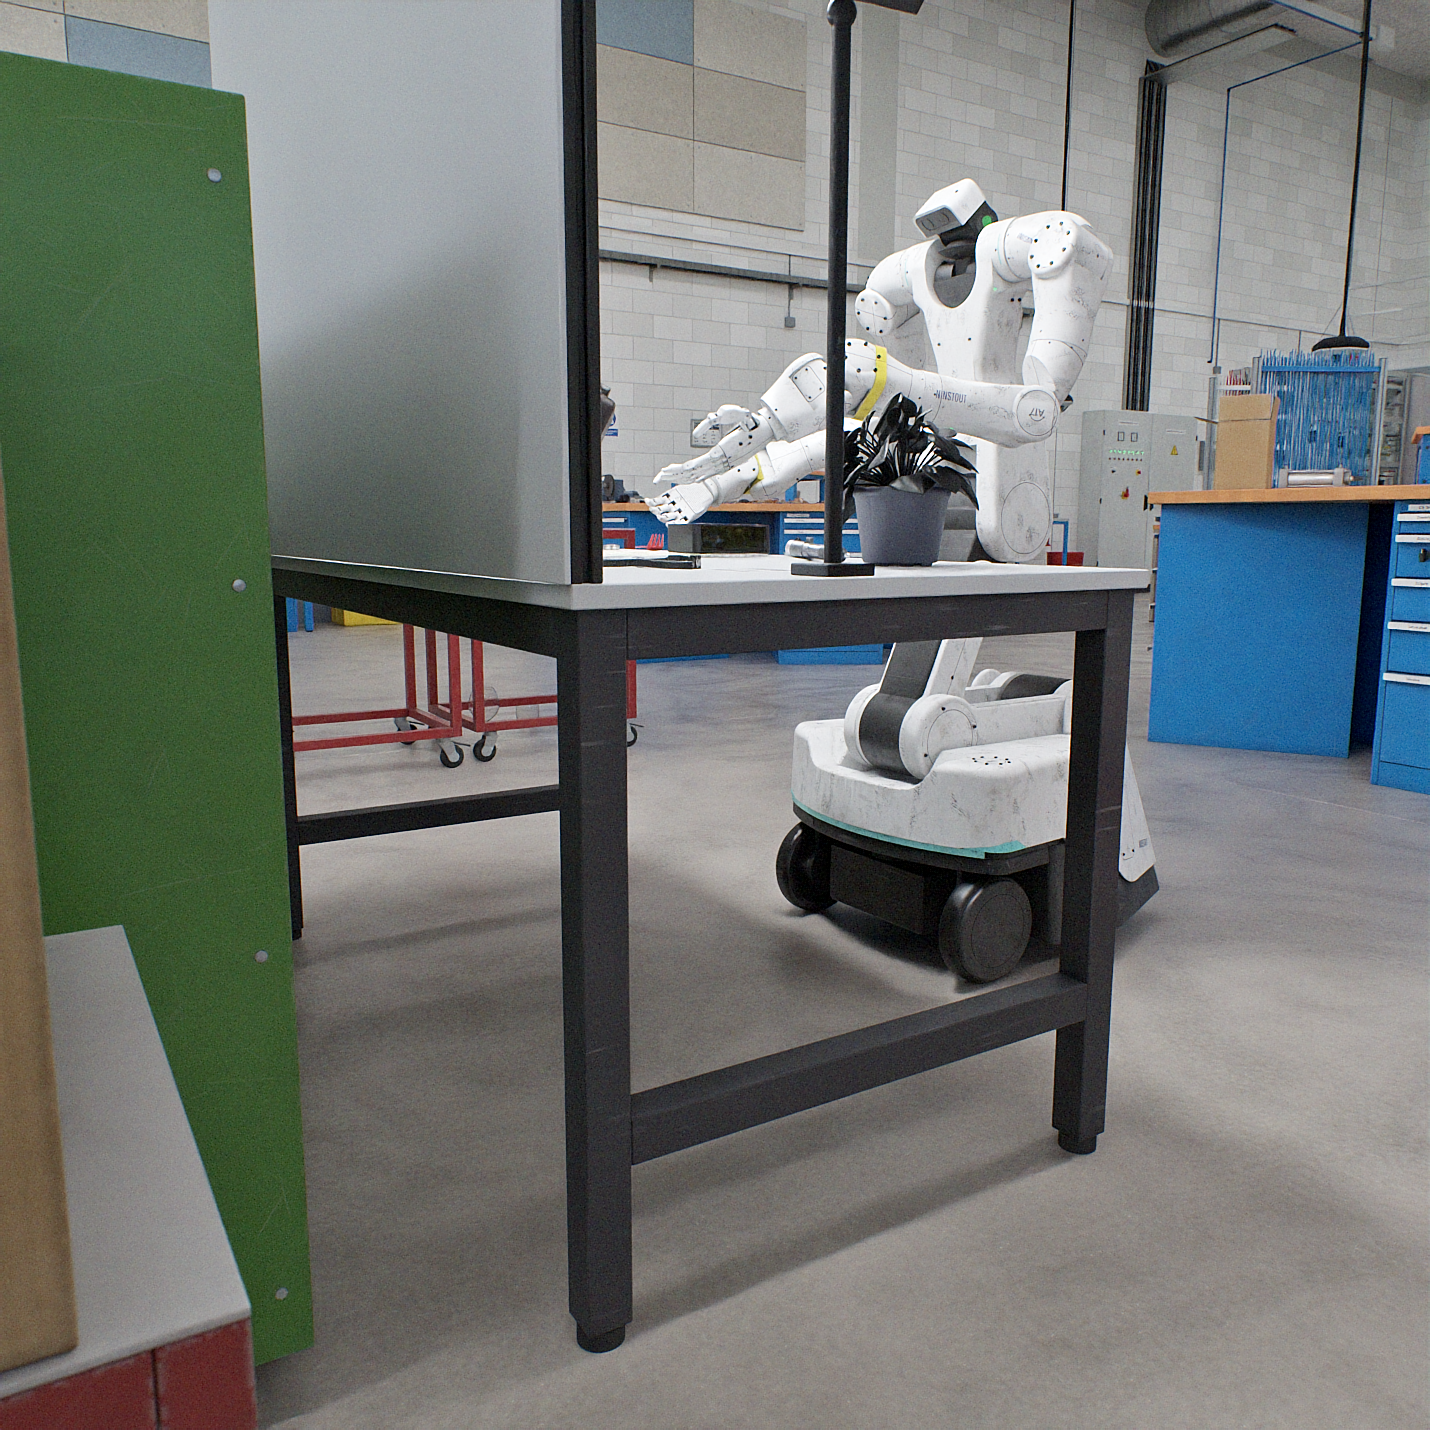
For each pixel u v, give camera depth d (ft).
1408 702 11.242
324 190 4.789
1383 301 52.809
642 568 4.367
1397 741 11.360
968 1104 5.149
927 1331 3.696
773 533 22.695
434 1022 5.982
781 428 5.811
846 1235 4.195
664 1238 4.174
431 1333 3.680
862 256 37.697
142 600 2.850
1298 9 38.486
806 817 7.323
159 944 2.973
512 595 3.515
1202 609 13.415
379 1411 3.356
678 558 4.335
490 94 3.307
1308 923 7.518
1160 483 45.019
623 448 34.202
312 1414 3.344
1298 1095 5.240
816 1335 3.676
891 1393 3.431
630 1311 3.625
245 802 3.036
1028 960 6.862
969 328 6.708
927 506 4.574
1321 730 13.003
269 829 3.077
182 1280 1.344
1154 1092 5.264
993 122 39.791
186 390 2.840
